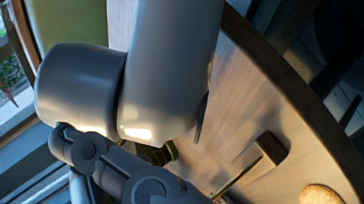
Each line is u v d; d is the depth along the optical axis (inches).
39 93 7.99
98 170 4.44
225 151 14.74
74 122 8.12
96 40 33.45
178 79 7.47
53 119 8.31
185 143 18.80
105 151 4.55
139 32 7.41
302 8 27.34
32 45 31.07
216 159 16.19
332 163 8.57
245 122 11.83
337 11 32.33
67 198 107.24
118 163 4.41
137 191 4.00
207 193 20.78
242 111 11.59
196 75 7.68
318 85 25.54
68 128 5.12
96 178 4.49
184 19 7.12
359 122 39.37
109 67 7.96
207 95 8.25
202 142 16.50
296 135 9.55
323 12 34.85
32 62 33.45
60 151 4.90
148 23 7.24
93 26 30.99
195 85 7.75
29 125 56.45
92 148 4.61
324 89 25.51
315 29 38.05
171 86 7.47
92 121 7.99
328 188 9.23
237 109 11.81
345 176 8.26
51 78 7.88
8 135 53.93
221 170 16.45
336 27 33.86
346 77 37.27
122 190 4.23
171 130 8.00
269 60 9.60
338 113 42.94
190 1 7.03
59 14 26.47
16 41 37.05
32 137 55.50
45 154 59.91
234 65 10.43
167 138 8.35
